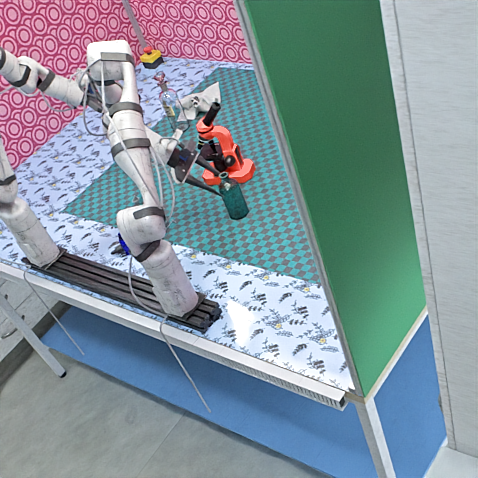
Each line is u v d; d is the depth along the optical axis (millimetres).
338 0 1047
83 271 2099
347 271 1320
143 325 1931
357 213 1286
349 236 1287
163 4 2818
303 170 1102
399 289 1542
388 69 1225
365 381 1537
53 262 2166
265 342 1760
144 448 2802
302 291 1847
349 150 1198
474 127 801
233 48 2785
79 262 2148
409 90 810
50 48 2713
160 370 2743
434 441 2210
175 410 2891
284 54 980
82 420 2995
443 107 803
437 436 2219
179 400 2612
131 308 1989
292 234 2014
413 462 2181
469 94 771
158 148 1983
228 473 2615
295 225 2038
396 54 784
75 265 2131
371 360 1531
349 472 2218
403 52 775
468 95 773
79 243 2277
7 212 2026
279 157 2296
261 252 1998
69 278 2106
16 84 2018
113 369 2817
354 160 1221
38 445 2967
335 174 1184
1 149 1919
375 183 1309
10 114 2658
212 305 1846
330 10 1038
